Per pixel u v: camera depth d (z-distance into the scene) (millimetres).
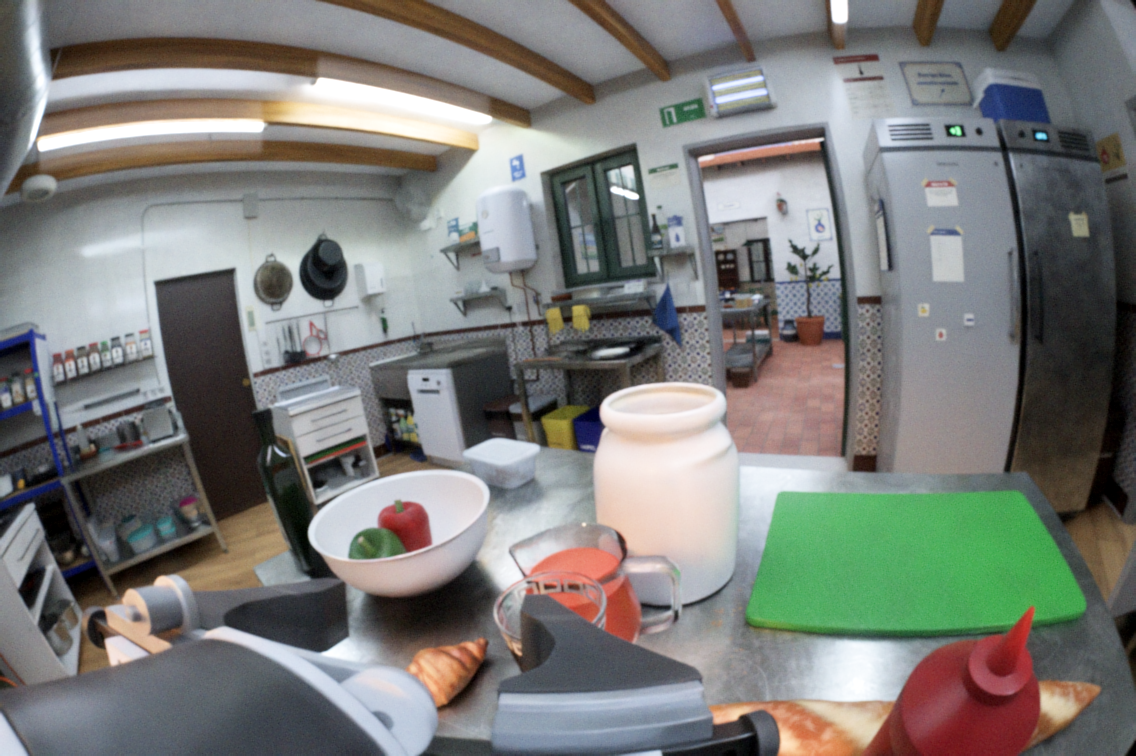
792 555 440
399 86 1877
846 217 1835
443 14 1405
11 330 994
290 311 2996
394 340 3856
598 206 2831
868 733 159
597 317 2905
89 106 801
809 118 1782
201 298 2415
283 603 108
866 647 274
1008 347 1002
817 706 208
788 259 6567
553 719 59
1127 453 587
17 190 706
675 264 2500
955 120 915
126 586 1442
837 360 4876
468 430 3105
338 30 1341
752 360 4717
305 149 2450
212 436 2497
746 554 484
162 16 661
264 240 2754
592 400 3101
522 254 2811
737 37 1597
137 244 1858
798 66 1703
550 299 3111
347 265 3375
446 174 3446
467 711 303
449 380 2975
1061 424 843
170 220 2061
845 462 2265
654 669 74
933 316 1205
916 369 1292
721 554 417
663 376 2660
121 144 1282
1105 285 587
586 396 3124
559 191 2954
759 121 1956
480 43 1611
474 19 1544
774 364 5233
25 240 1011
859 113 1597
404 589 428
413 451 3840
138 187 1781
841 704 199
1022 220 843
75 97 668
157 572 1677
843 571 380
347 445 2883
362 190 3485
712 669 317
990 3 622
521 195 2775
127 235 1775
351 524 575
